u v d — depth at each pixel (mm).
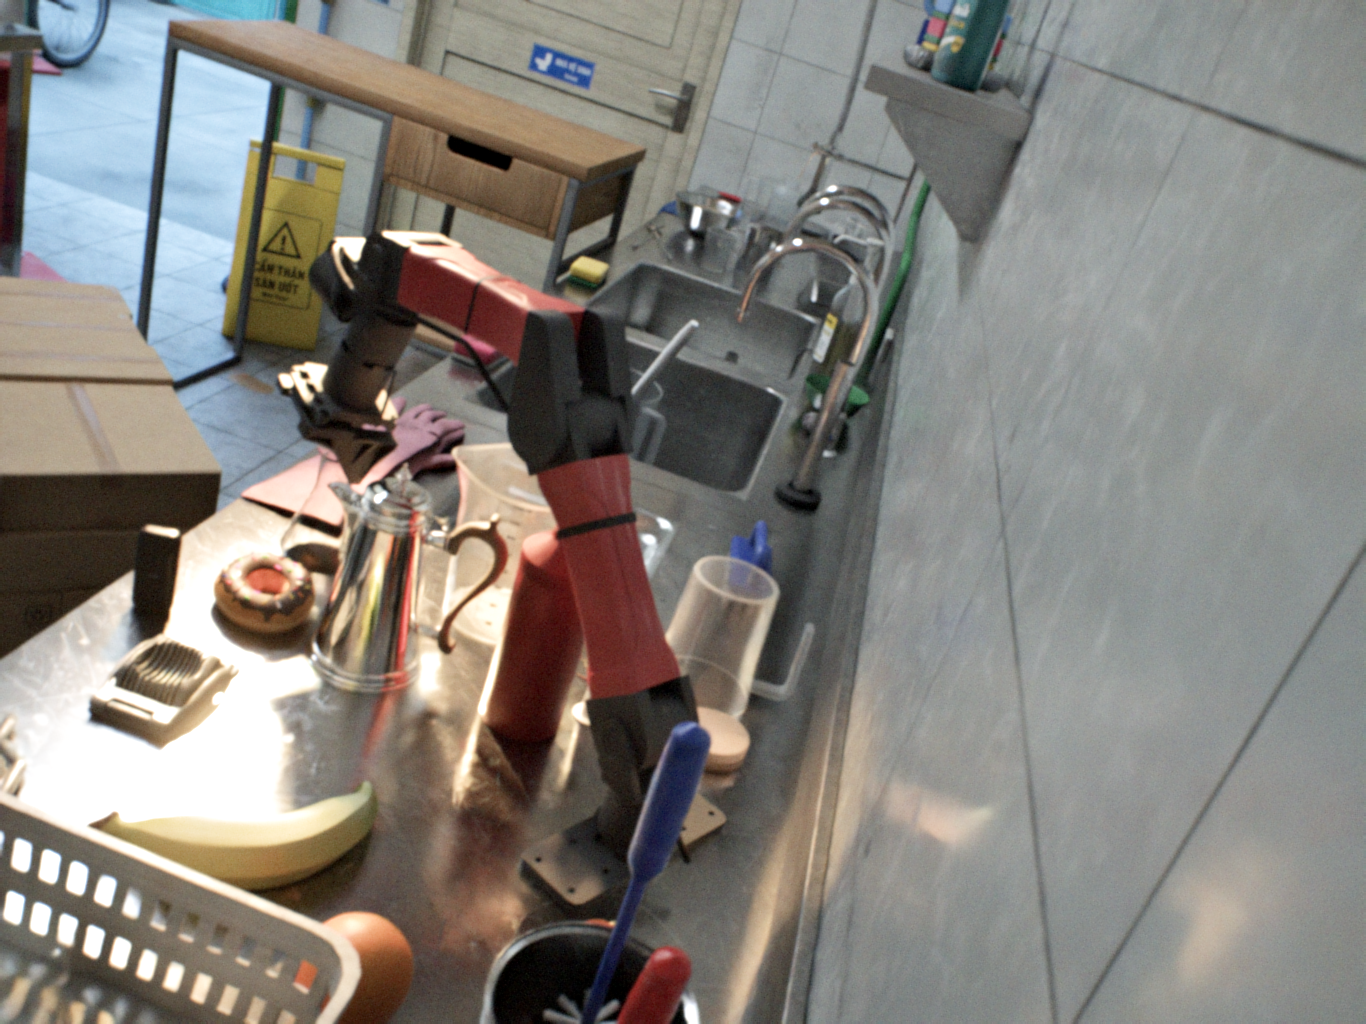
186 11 8535
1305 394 350
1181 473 433
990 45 1457
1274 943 261
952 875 547
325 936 751
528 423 989
